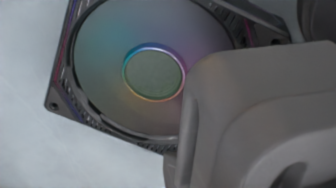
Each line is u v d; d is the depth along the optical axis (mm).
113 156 281
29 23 217
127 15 185
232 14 172
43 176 307
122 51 200
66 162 292
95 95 221
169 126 229
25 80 245
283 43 178
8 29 221
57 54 198
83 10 180
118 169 290
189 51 194
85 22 191
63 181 308
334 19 147
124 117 229
